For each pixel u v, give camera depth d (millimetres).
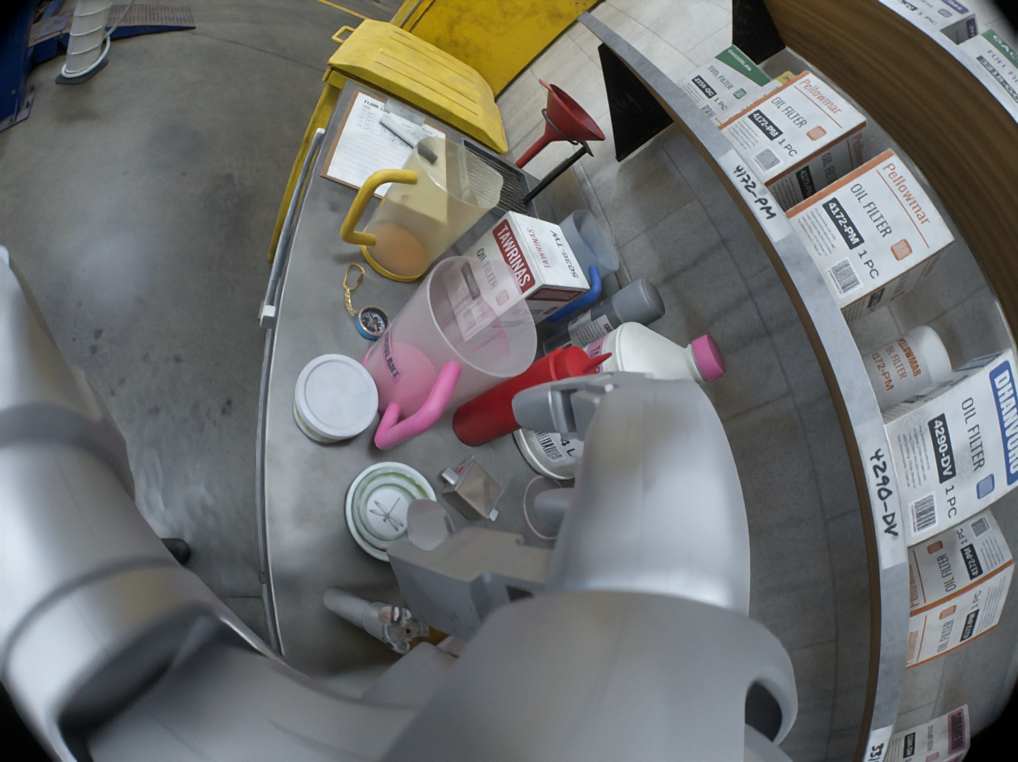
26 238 448
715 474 61
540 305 474
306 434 312
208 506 806
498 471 455
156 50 950
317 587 262
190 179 1065
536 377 345
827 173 257
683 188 647
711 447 66
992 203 124
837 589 330
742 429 512
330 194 446
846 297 225
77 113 589
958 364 246
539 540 450
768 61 485
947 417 138
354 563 295
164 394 821
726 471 63
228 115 1272
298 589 250
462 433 427
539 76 1092
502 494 444
